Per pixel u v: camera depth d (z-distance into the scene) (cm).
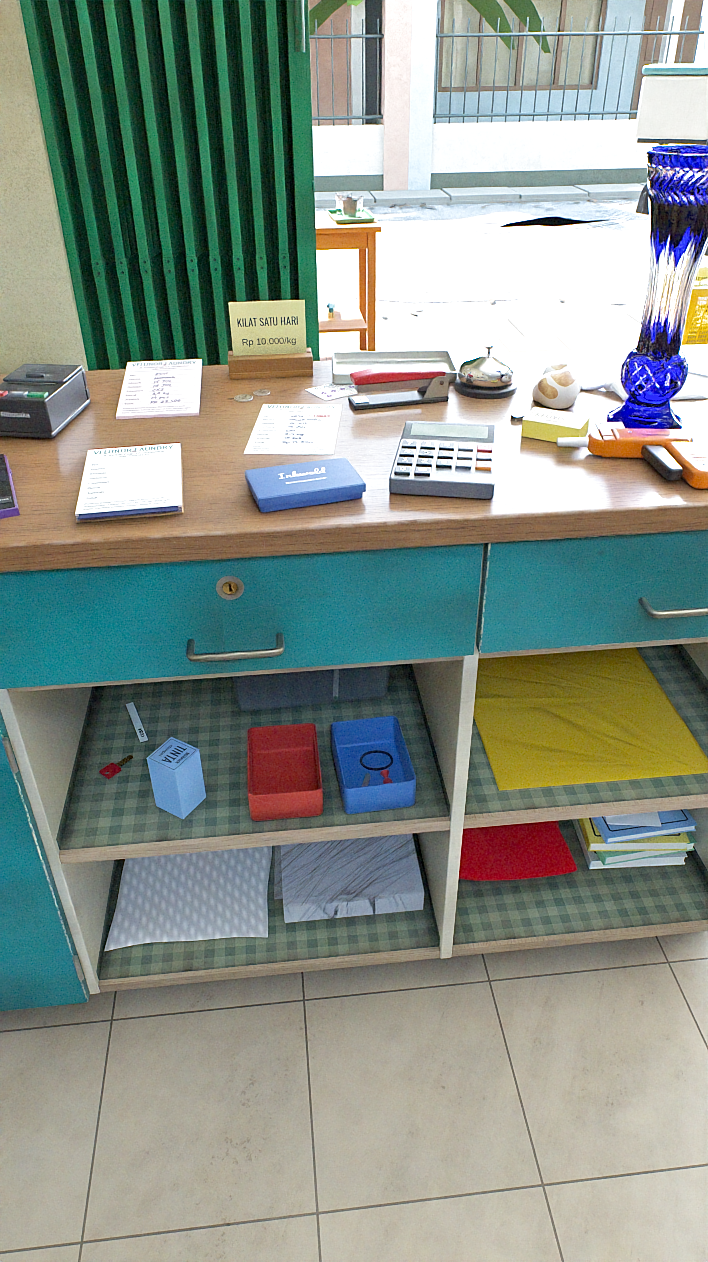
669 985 136.8
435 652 96.7
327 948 132.7
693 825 143.1
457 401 113.3
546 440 101.8
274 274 237.6
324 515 86.3
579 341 429.9
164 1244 107.9
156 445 99.4
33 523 85.5
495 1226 109.2
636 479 92.6
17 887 111.1
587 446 97.6
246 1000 135.4
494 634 96.2
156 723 133.1
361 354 126.6
